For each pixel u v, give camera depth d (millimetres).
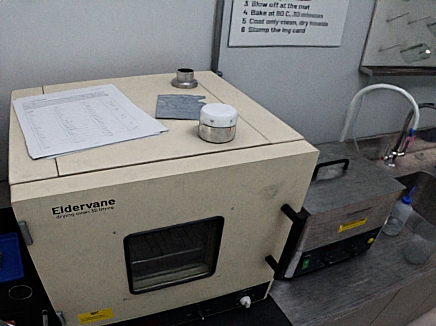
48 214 518
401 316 1481
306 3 1047
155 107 760
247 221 700
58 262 585
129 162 579
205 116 621
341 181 987
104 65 960
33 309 893
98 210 548
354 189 958
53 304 649
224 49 1062
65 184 523
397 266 1094
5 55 838
